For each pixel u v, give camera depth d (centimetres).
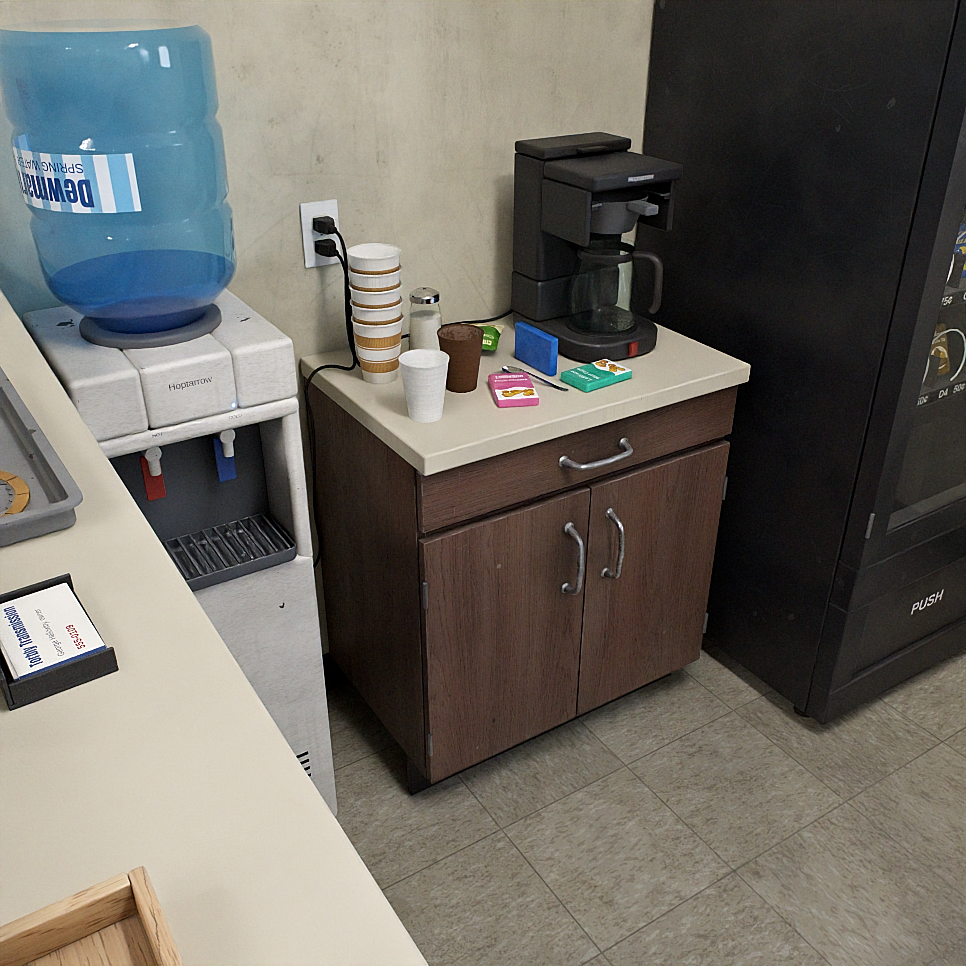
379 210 176.3
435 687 169.6
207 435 149.2
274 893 45.9
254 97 156.1
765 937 163.7
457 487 153.2
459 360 161.4
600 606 185.3
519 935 163.9
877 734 205.9
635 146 201.7
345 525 182.5
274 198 164.8
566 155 170.9
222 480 149.5
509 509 164.2
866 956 160.6
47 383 99.1
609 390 166.1
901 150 152.2
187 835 48.9
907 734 206.0
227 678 59.3
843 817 186.3
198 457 149.9
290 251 170.3
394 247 162.7
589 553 177.1
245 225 164.1
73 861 47.4
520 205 178.2
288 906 45.3
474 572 163.1
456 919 166.6
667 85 191.0
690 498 186.5
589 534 174.9
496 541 162.8
